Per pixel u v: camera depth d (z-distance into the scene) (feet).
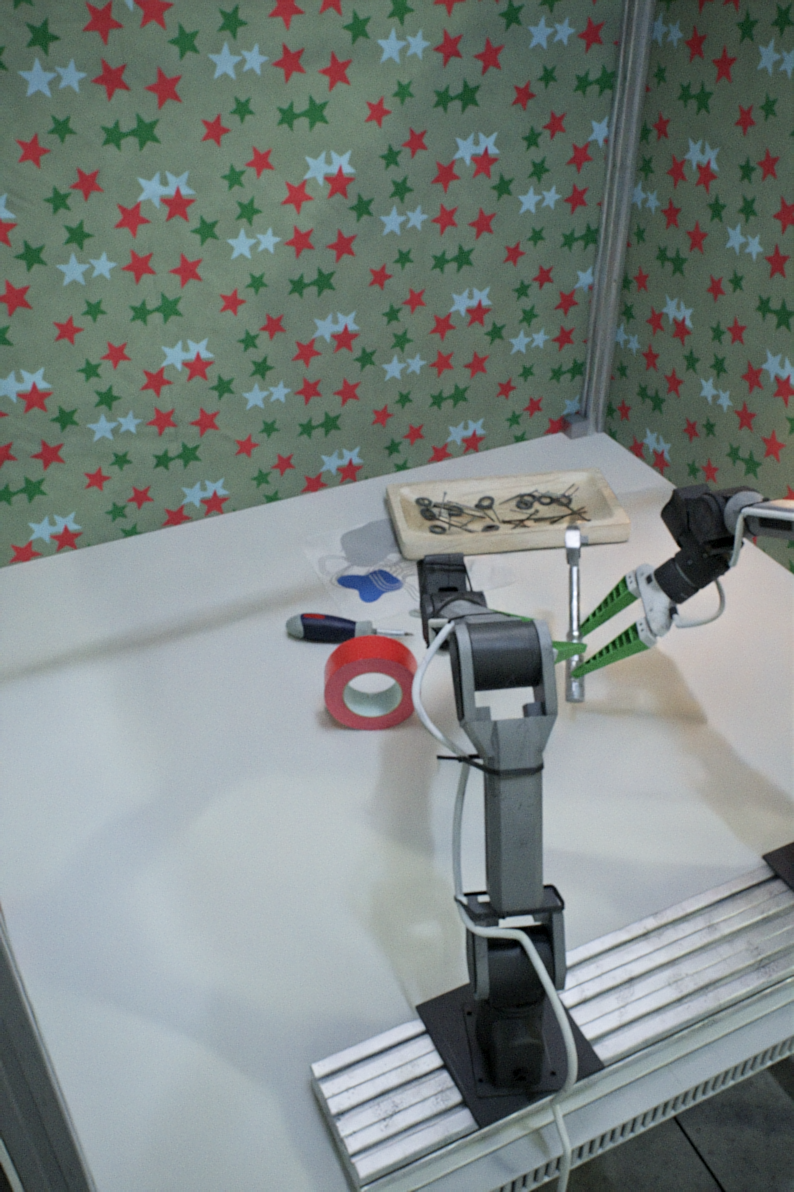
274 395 6.065
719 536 4.292
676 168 5.840
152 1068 3.558
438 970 3.853
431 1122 3.298
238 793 4.548
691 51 5.511
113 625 5.484
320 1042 3.631
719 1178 5.739
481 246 6.129
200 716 4.933
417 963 3.877
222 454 6.124
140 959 3.895
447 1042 3.466
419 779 4.609
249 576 5.827
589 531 5.979
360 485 6.602
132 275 5.356
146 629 5.456
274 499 6.443
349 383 6.236
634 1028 3.524
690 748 4.753
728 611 5.558
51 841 4.341
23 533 5.850
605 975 3.684
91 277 5.274
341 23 5.143
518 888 3.102
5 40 4.584
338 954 3.908
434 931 3.987
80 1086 3.509
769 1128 5.954
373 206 5.714
